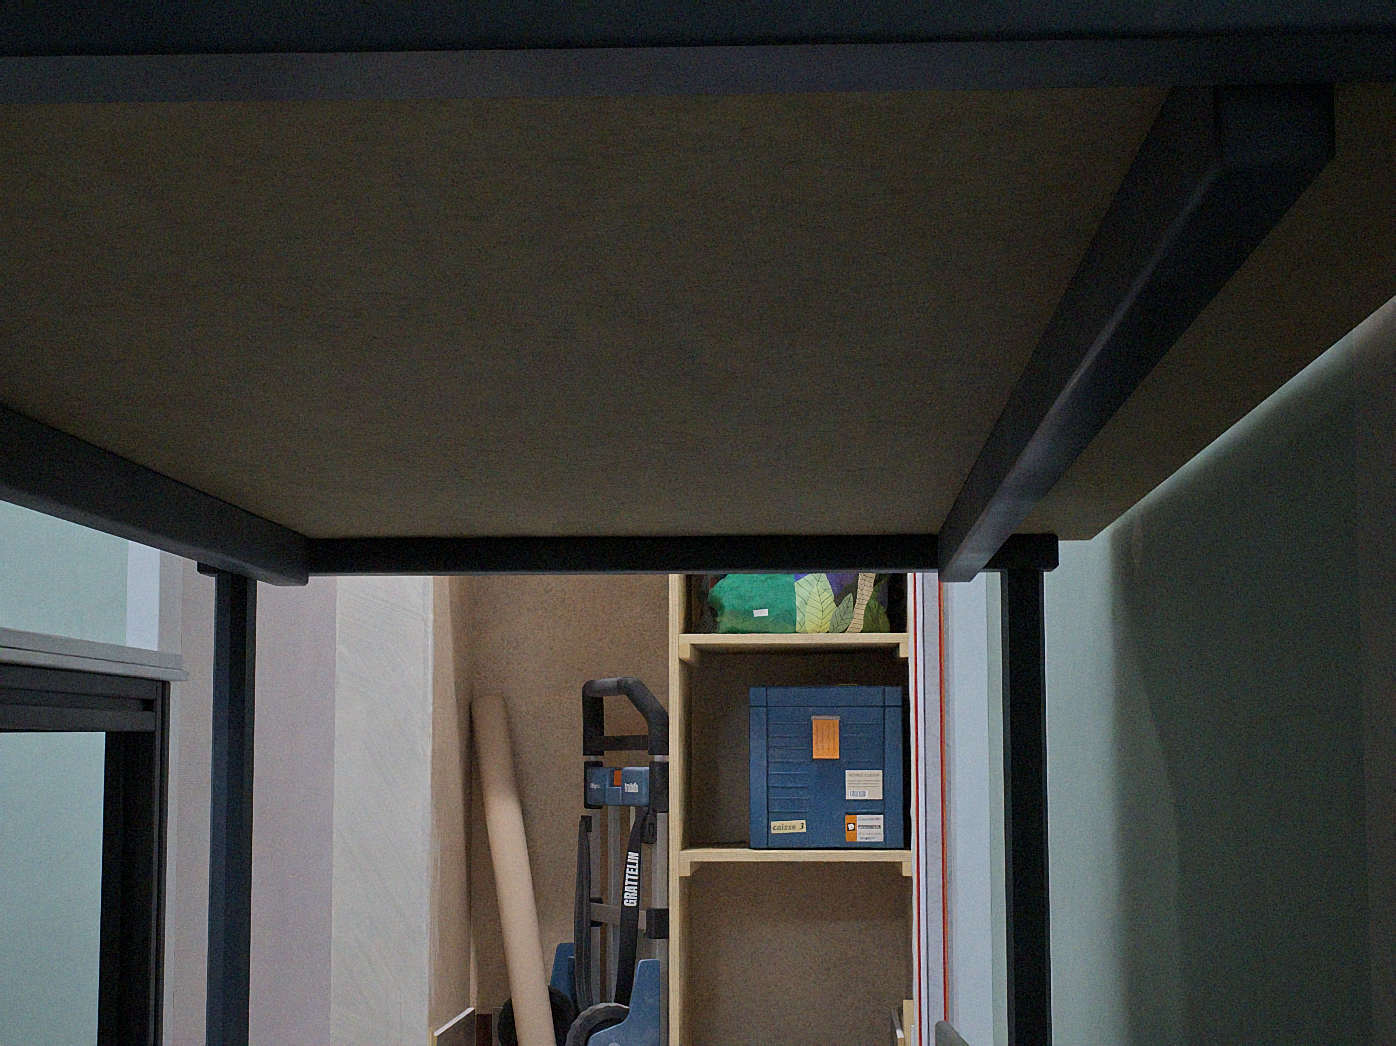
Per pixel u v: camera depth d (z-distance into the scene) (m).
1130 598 1.322
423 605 4.536
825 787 4.597
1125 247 0.517
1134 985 1.319
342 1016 4.465
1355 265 0.621
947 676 3.907
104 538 2.524
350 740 4.517
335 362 0.769
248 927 1.380
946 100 0.464
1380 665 0.730
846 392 0.835
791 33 0.359
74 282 0.640
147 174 0.522
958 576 1.305
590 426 0.920
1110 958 1.428
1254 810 0.949
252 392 0.832
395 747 4.511
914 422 0.911
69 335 0.720
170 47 0.364
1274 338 0.729
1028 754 1.358
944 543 1.278
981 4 0.357
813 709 4.614
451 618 4.790
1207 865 1.066
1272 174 0.404
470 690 5.042
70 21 0.364
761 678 5.046
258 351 0.748
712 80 0.379
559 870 5.026
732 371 0.789
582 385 0.818
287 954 3.248
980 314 0.688
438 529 1.334
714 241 0.590
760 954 4.988
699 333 0.718
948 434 0.945
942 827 3.059
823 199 0.546
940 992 3.845
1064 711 1.686
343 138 0.491
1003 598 1.376
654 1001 4.517
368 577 4.547
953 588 2.465
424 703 4.516
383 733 4.515
